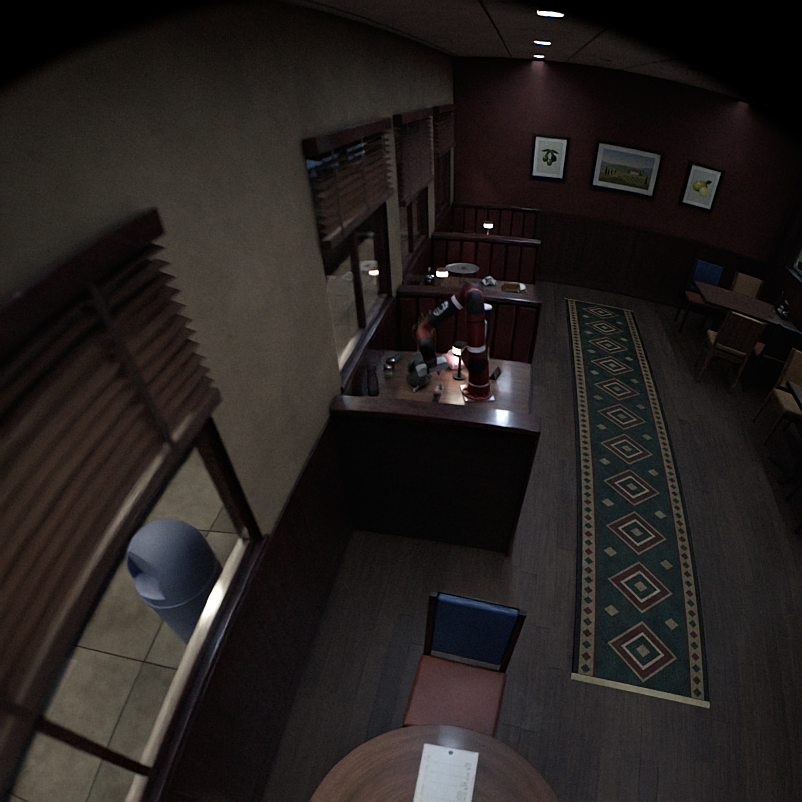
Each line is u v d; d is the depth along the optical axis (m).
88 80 0.437
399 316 3.125
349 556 3.144
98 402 0.852
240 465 1.586
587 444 3.440
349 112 1.399
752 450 3.334
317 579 2.717
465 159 3.775
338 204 1.547
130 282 0.800
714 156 2.711
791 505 3.030
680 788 2.268
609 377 3.869
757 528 2.952
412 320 3.128
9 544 0.743
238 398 1.446
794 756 2.229
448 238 3.576
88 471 0.878
